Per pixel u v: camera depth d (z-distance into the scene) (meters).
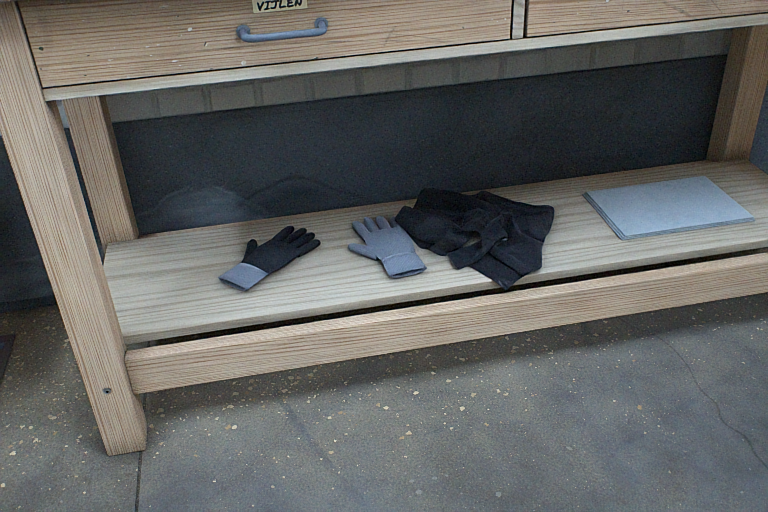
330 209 1.886
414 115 1.798
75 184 1.210
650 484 1.365
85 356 1.335
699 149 2.007
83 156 1.570
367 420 1.519
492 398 1.557
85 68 1.083
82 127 1.539
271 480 1.404
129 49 1.081
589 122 1.900
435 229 1.647
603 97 1.871
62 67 1.076
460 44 1.178
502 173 1.928
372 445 1.465
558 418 1.505
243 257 1.614
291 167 1.806
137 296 1.513
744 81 1.784
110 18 1.054
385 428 1.500
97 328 1.310
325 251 1.622
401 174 1.874
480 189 1.940
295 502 1.362
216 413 1.551
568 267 1.540
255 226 1.717
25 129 1.109
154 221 1.811
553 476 1.388
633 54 1.827
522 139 1.888
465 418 1.514
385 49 1.153
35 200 1.168
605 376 1.597
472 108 1.818
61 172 1.153
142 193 1.768
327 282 1.528
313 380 1.621
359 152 1.820
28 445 1.498
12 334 1.778
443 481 1.388
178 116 1.689
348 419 1.524
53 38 1.053
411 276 1.535
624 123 1.921
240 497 1.375
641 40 1.815
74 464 1.454
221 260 1.608
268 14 1.093
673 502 1.332
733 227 1.639
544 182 1.876
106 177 1.604
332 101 1.738
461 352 1.677
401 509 1.341
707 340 1.679
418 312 1.470
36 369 1.683
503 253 1.547
